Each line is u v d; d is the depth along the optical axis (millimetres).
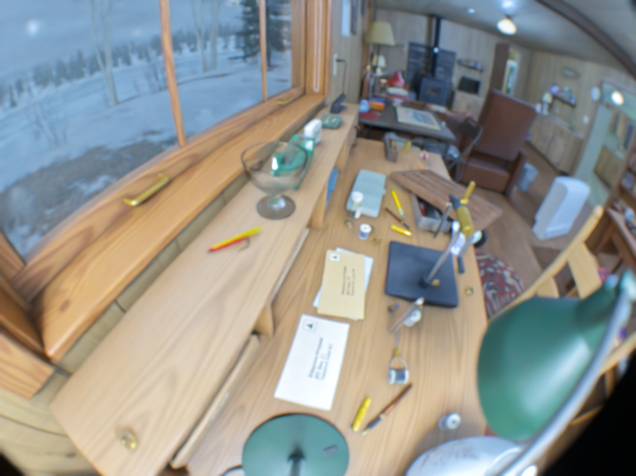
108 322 207
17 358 66
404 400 221
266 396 254
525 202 1696
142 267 253
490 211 488
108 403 112
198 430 169
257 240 336
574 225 1196
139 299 235
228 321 225
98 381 129
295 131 757
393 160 889
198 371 171
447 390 212
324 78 981
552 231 1145
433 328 325
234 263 298
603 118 1142
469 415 152
